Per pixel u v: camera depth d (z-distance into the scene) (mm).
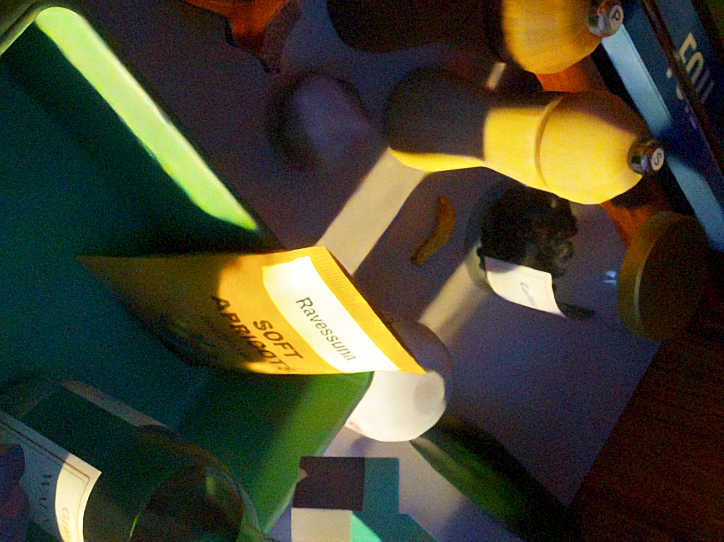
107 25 482
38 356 489
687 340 853
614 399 831
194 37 513
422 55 616
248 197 554
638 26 635
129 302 499
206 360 509
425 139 590
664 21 591
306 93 531
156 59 502
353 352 462
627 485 808
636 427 831
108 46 388
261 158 555
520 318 730
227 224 461
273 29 477
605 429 831
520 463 718
